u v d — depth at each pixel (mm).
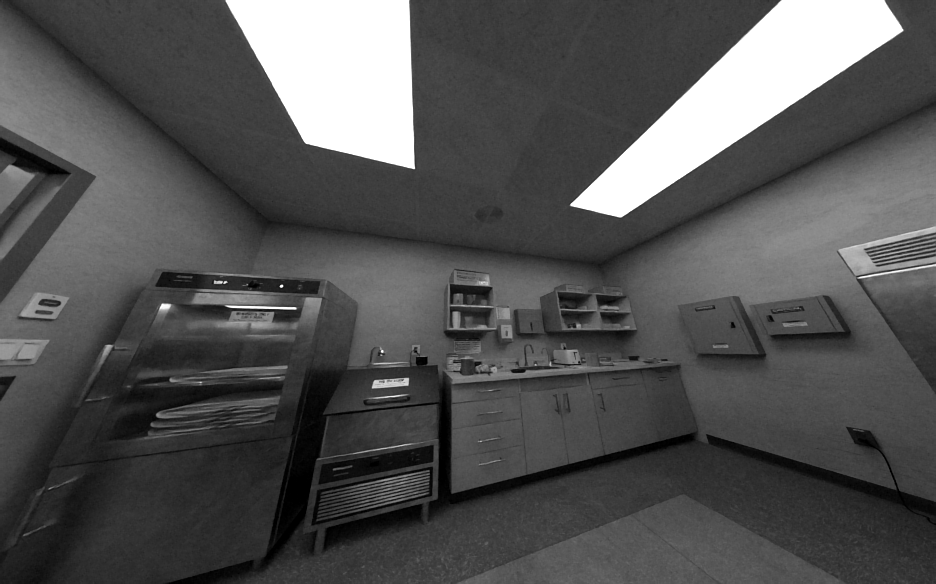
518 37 770
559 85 917
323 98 934
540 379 1509
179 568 738
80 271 821
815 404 1287
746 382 1562
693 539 905
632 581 752
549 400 1458
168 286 963
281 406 950
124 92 896
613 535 935
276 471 887
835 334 1236
